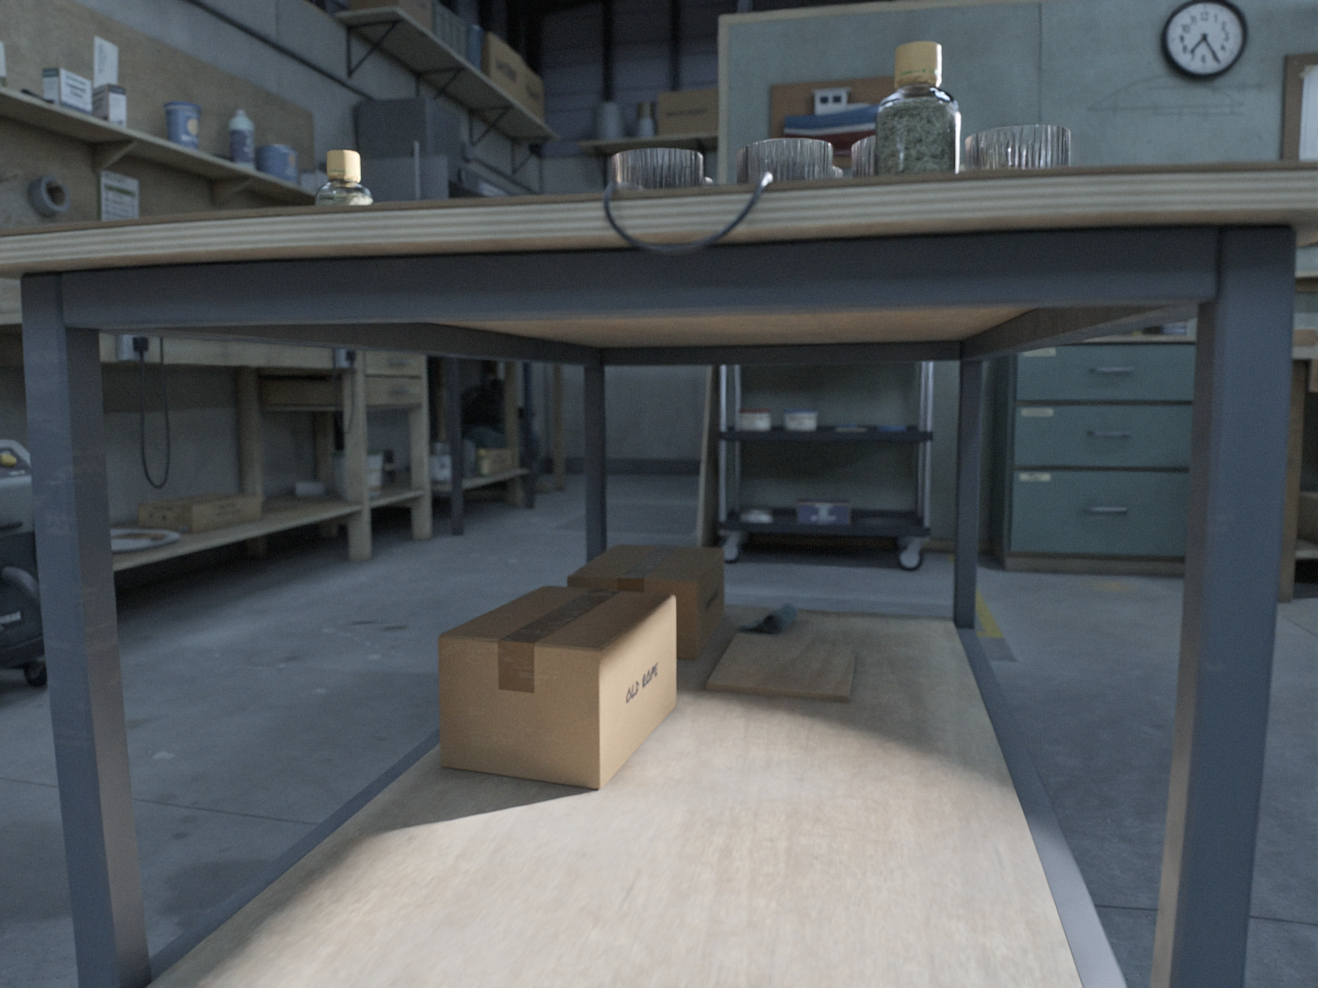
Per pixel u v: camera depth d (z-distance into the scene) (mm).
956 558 1867
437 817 1040
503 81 5627
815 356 1888
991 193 472
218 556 3659
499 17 6575
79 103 2746
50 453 666
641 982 748
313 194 3862
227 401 3692
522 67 5949
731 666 1541
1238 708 505
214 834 1436
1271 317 483
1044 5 3553
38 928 1165
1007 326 1245
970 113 3653
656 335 1523
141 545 2637
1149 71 3492
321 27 4267
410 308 592
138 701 2049
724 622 1870
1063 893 891
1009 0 3579
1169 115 3492
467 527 4550
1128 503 3272
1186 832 520
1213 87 3446
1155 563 3316
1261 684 501
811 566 3523
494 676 1135
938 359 1836
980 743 1244
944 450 3796
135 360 2504
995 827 1007
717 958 780
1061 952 775
